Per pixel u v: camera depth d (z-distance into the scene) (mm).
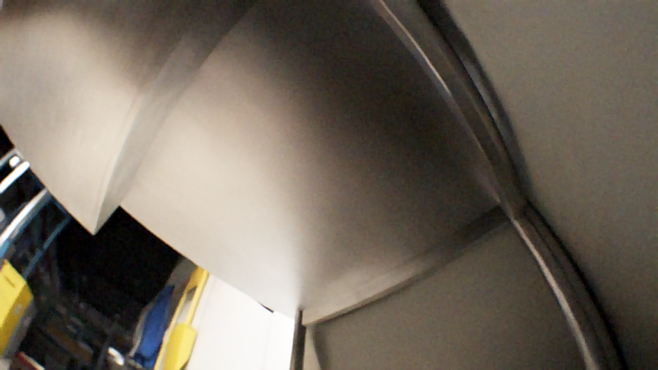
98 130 264
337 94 384
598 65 93
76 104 239
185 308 1701
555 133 214
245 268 621
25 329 984
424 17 312
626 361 143
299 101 391
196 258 610
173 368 1049
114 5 177
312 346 689
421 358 457
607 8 56
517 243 470
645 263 106
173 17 198
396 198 492
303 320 694
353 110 398
